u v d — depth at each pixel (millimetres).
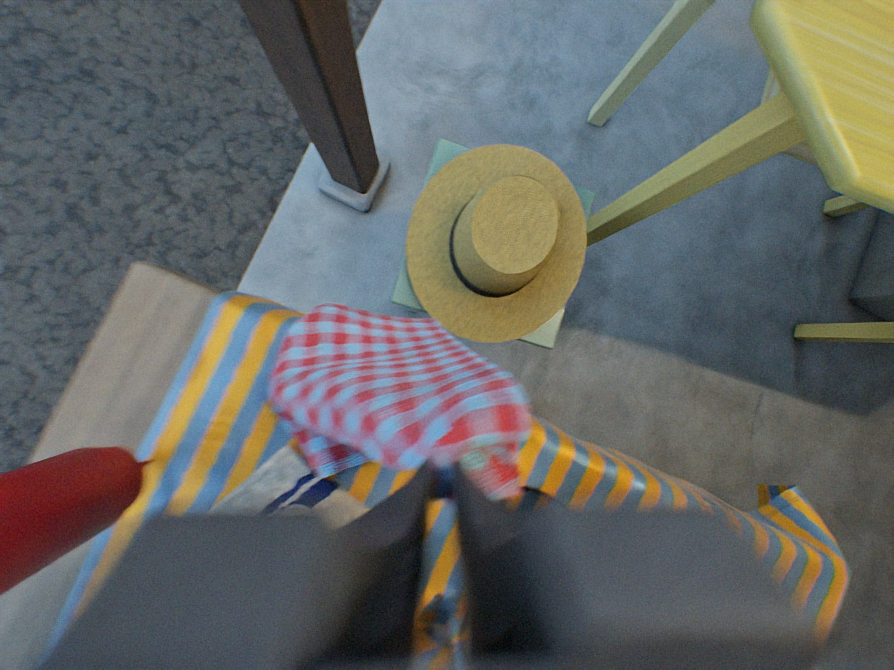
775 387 1181
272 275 997
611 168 1131
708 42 1186
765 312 1184
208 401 267
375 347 280
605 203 1125
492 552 52
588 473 299
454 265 581
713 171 519
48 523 165
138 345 263
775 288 1191
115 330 262
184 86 985
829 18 354
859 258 1235
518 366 1076
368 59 1047
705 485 1140
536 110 1106
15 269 922
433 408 154
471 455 142
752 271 1182
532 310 614
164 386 265
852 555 1199
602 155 1129
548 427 315
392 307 1035
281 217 1005
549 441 298
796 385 1191
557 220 514
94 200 950
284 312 295
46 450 254
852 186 361
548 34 1118
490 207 510
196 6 995
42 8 947
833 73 353
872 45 360
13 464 910
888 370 1237
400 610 57
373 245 1034
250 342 271
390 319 329
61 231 938
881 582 1209
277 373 250
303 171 1015
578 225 628
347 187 972
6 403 912
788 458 1179
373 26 1051
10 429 911
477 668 67
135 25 974
